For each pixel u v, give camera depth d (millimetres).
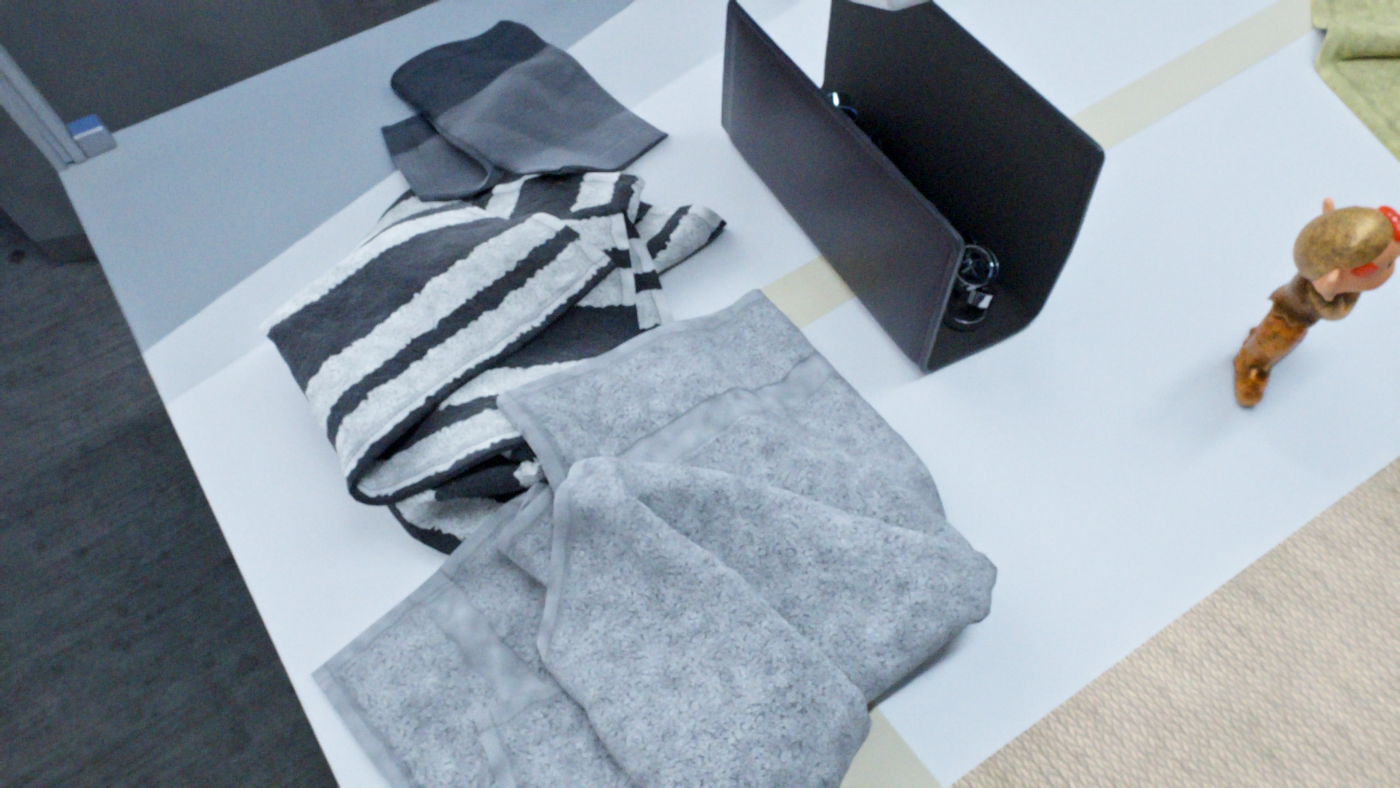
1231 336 487
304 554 431
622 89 612
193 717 1116
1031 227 456
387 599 417
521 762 369
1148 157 564
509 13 663
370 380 418
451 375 424
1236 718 376
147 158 587
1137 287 507
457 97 588
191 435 469
